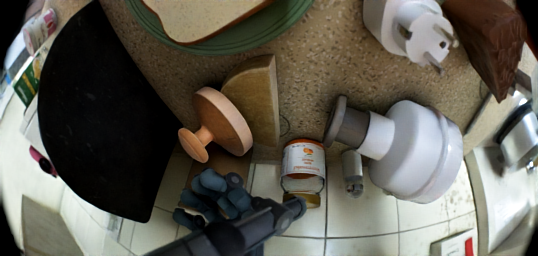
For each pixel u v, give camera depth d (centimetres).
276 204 10.5
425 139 10.8
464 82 11.2
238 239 7.2
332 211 28.5
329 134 15.4
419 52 6.3
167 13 8.2
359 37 12.1
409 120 12.3
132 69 15.9
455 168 9.4
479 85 10.1
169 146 24.3
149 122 20.0
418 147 10.9
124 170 15.5
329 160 32.8
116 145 14.5
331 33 12.4
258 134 22.4
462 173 24.6
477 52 5.4
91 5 6.5
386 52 12.5
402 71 13.7
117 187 14.1
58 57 5.1
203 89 17.4
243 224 8.5
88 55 9.0
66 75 6.8
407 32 5.8
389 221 24.9
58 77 5.8
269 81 14.8
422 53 6.3
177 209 13.1
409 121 12.3
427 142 10.7
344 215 27.6
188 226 13.2
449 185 9.8
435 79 12.9
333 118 15.0
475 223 16.0
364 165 32.3
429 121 11.2
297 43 13.8
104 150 12.7
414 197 12.3
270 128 20.8
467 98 12.7
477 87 10.5
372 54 13.1
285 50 14.6
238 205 12.6
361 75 15.5
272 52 14.9
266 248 26.3
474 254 10.1
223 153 25.1
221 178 12.8
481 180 18.0
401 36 6.3
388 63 13.4
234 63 16.4
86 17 6.7
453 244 14.6
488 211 12.9
